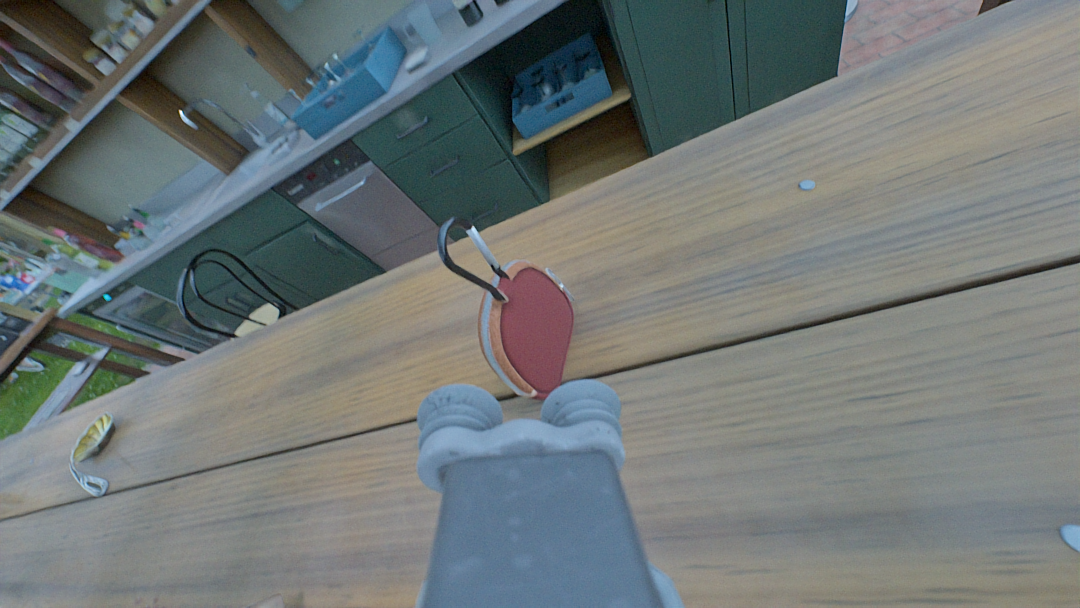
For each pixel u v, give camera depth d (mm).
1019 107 217
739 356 215
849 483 165
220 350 569
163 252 1846
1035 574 130
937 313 183
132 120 1942
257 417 419
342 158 1514
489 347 203
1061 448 143
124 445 545
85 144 2034
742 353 215
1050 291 168
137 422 568
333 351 419
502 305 205
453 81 1272
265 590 283
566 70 1593
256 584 290
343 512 288
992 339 168
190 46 1687
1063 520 134
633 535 54
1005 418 154
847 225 227
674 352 236
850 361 189
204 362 572
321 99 1333
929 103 245
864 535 154
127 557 389
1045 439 146
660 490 197
